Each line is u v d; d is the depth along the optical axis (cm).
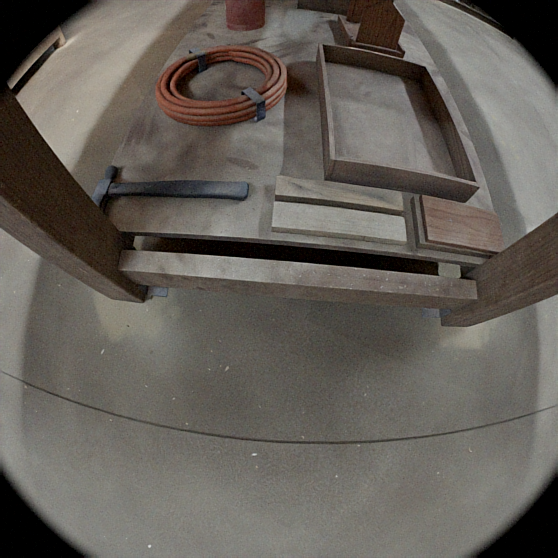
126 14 110.7
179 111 51.1
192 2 110.9
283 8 76.9
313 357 59.7
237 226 48.6
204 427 54.5
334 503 50.4
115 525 44.7
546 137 92.2
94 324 59.2
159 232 47.8
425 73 59.5
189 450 52.8
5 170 18.3
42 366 55.0
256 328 60.9
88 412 53.2
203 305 61.8
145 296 61.7
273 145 53.9
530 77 117.6
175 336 59.6
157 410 54.9
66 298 60.4
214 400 56.3
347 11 74.9
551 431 53.6
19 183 21.0
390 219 48.1
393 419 56.2
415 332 61.9
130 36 97.8
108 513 45.6
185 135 54.2
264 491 50.9
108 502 46.7
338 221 47.5
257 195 50.4
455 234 46.7
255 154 53.1
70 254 33.8
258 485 51.3
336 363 59.5
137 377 56.6
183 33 95.8
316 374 58.7
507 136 86.0
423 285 49.0
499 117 89.7
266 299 62.7
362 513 49.5
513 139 86.1
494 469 51.5
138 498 48.1
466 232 47.0
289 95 58.8
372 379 58.7
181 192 47.7
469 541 44.5
